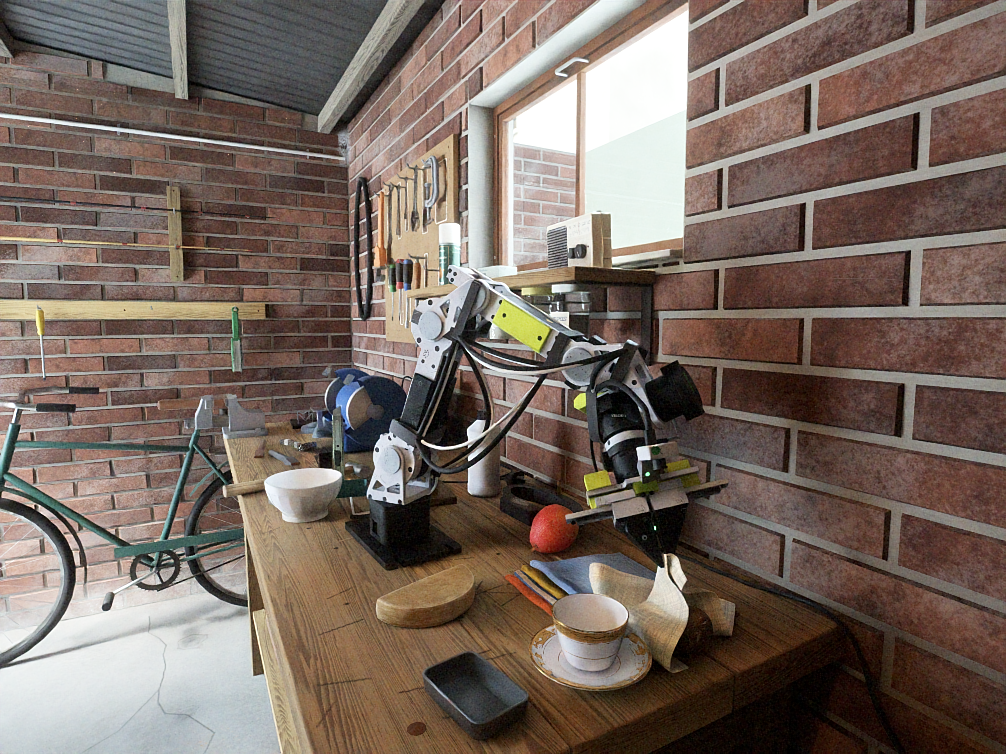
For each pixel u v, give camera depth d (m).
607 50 1.158
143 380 2.389
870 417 0.651
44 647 2.116
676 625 0.607
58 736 1.656
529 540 0.948
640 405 0.655
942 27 0.575
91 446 2.059
